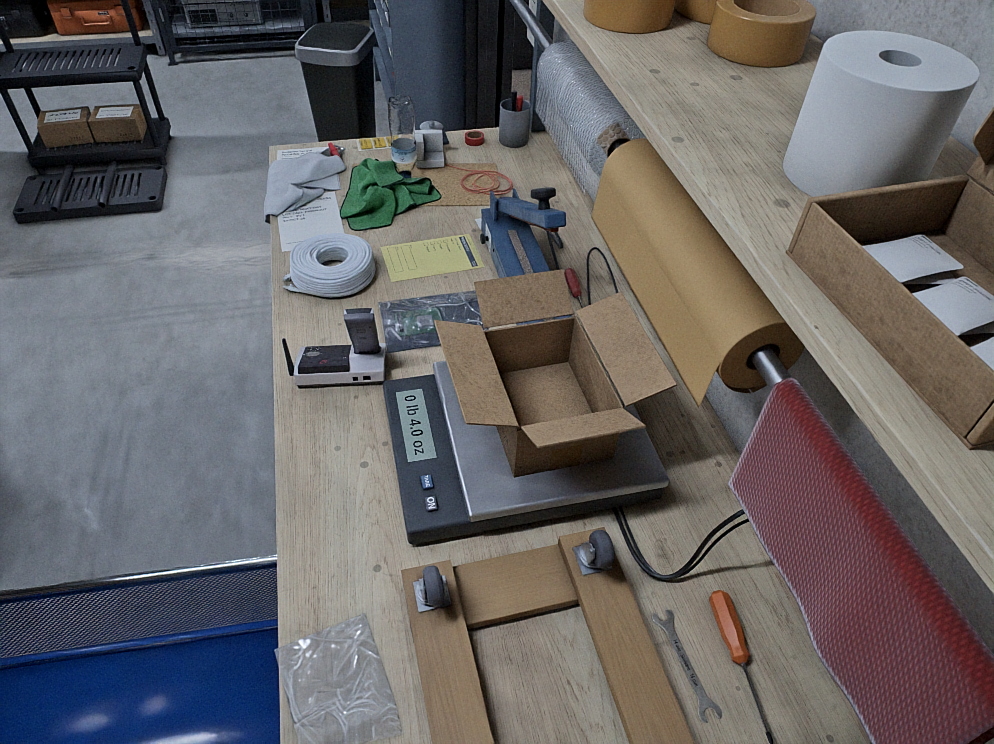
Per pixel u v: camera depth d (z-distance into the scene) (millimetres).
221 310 2763
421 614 945
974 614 759
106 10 4201
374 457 1174
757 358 771
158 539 2065
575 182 1787
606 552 935
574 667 943
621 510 1110
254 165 3515
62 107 3874
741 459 827
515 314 1141
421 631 929
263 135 3725
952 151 675
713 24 813
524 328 1148
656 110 716
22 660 1383
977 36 660
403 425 1164
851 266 487
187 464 2252
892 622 613
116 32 4303
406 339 1372
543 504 1044
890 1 754
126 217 3176
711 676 940
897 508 851
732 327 762
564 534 1083
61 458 2254
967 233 552
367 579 1022
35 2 4176
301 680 921
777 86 764
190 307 2770
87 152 3358
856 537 645
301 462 1162
